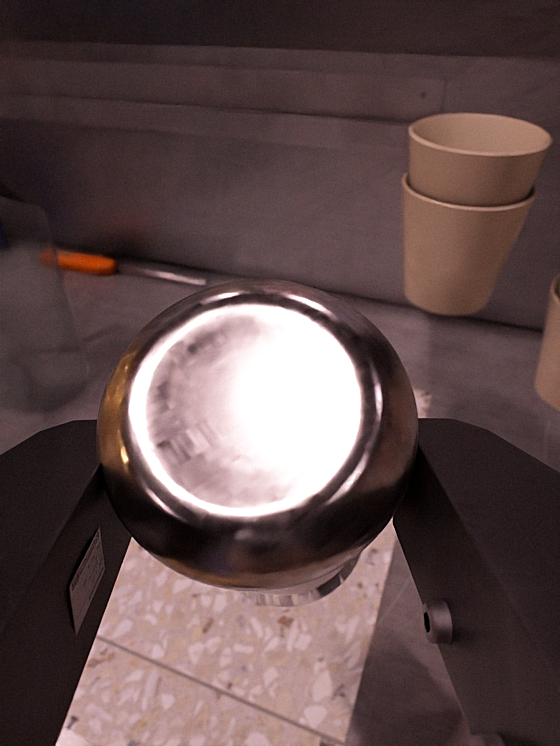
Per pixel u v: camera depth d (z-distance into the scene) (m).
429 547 0.088
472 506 0.077
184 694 0.355
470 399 0.572
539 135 0.292
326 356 0.089
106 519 0.092
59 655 0.070
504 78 0.516
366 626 0.387
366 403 0.084
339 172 0.636
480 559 0.067
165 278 0.772
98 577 0.086
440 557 0.083
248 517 0.078
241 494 0.080
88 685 0.360
